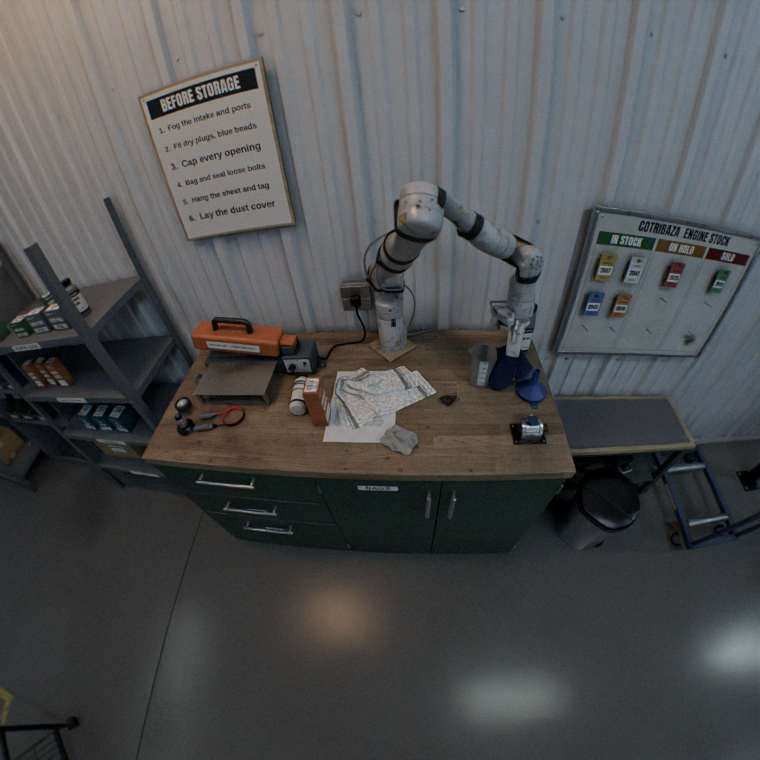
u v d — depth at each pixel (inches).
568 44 22.89
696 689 35.77
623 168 31.56
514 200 37.09
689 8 16.79
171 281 47.78
